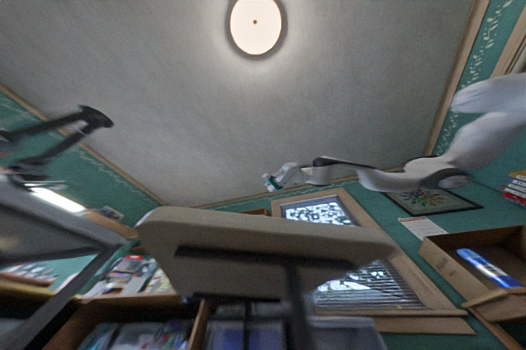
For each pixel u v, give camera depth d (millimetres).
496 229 861
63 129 1773
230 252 257
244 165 2087
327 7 1085
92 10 1122
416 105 1514
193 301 737
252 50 1216
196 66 1339
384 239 252
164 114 1634
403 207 1490
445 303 871
